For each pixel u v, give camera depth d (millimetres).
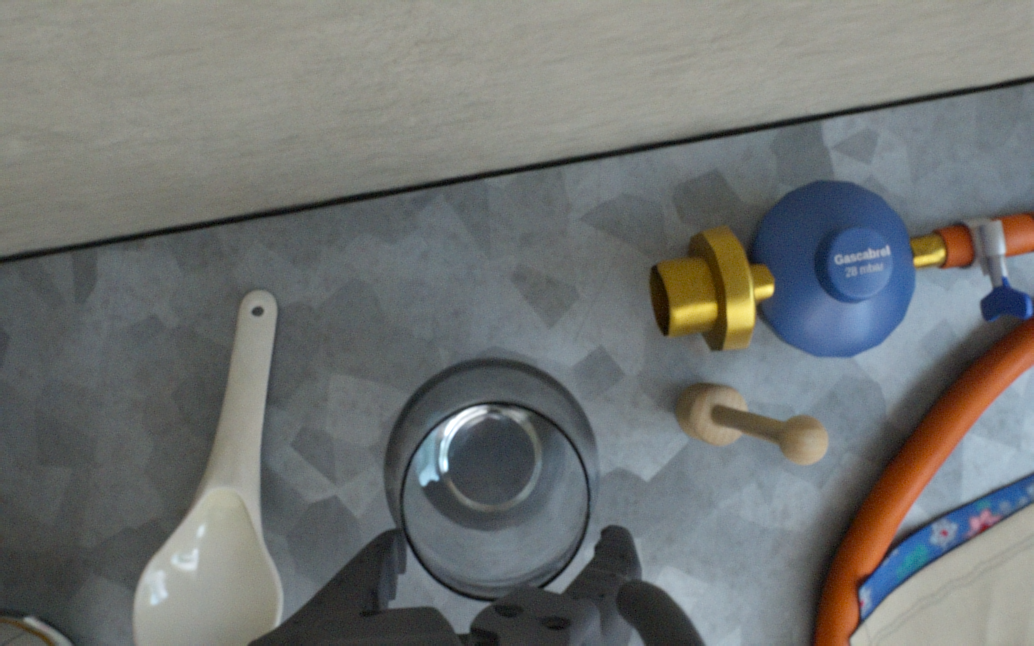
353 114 234
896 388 339
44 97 183
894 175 342
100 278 326
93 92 185
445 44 196
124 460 324
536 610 174
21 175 234
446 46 197
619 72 241
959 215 343
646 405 334
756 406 336
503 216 334
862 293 298
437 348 331
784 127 341
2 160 218
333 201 341
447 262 333
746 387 336
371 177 312
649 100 277
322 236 331
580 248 335
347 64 197
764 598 334
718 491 334
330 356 329
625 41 216
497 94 241
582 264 335
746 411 280
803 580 335
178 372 326
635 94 267
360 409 329
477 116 259
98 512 323
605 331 335
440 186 350
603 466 333
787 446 228
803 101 319
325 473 328
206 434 326
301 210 347
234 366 317
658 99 278
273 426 327
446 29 187
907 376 340
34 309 325
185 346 327
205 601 307
